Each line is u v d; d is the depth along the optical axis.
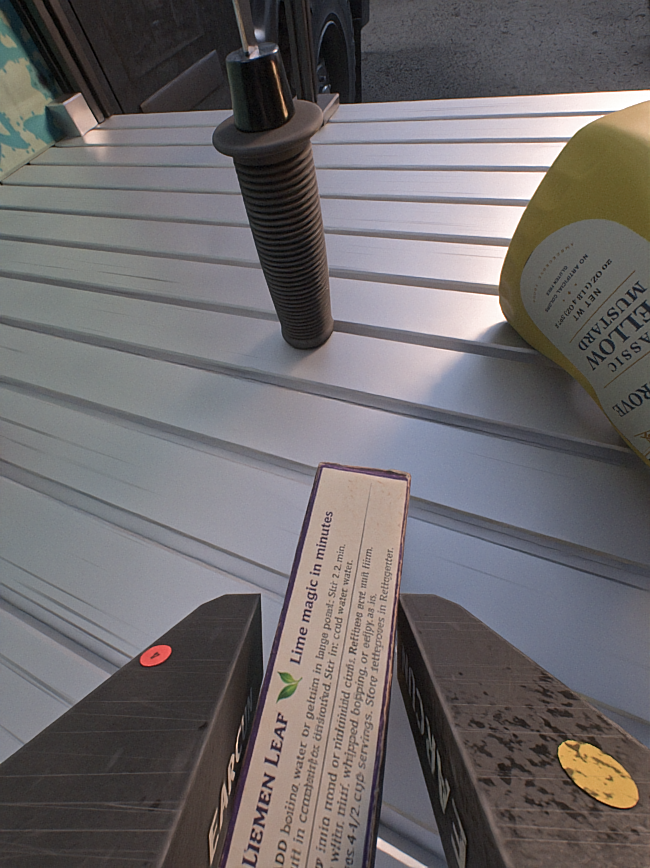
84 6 0.741
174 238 0.304
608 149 0.115
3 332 0.269
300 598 0.076
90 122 0.488
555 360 0.166
